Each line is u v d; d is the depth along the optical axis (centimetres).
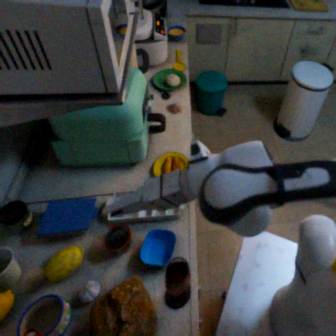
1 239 95.5
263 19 236.6
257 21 236.9
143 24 151.6
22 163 108.6
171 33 184.1
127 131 105.4
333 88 305.7
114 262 94.3
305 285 66.9
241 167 52.0
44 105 77.4
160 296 89.7
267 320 88.1
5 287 86.0
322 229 70.2
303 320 74.2
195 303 89.6
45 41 67.7
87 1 65.9
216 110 251.7
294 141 245.9
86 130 101.6
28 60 70.2
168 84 152.0
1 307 80.6
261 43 252.3
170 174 65.3
